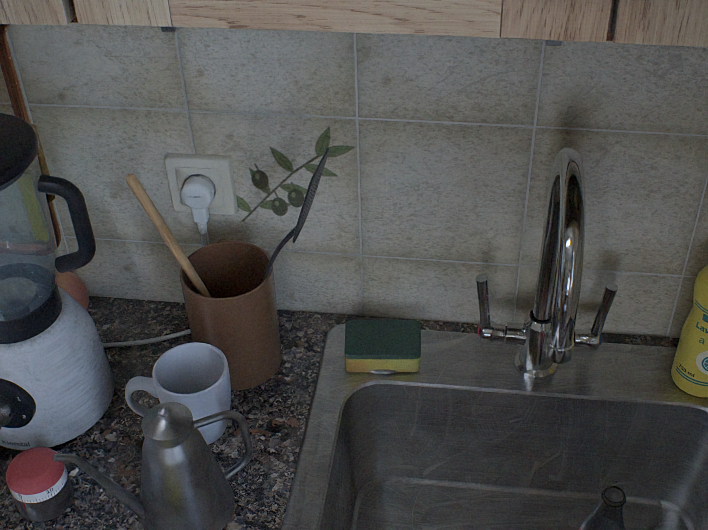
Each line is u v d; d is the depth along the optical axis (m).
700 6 0.586
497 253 1.153
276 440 1.082
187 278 1.112
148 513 0.965
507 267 1.165
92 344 1.065
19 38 1.048
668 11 0.591
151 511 0.958
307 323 1.236
